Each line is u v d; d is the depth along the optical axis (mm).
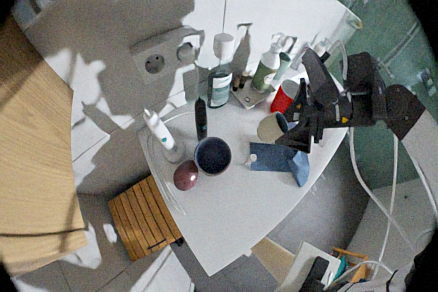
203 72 349
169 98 355
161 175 326
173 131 378
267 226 291
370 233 702
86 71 156
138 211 528
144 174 676
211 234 283
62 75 126
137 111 318
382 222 634
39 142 70
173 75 299
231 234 284
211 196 317
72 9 72
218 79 298
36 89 71
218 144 320
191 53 207
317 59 135
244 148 367
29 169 50
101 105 229
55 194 73
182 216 296
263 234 284
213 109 411
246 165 338
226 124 393
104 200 544
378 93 96
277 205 311
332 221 996
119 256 414
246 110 415
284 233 983
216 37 219
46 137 82
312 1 257
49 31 66
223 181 332
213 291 784
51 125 93
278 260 369
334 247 865
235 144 370
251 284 809
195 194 317
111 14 117
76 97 173
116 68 195
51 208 61
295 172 330
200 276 837
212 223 293
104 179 453
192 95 405
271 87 443
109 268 320
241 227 291
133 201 543
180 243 942
